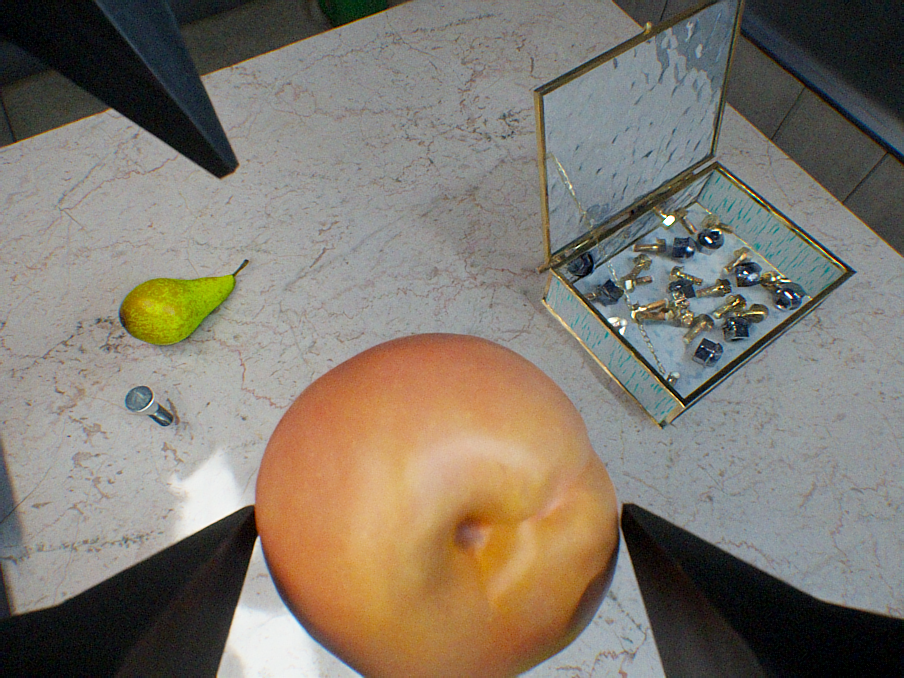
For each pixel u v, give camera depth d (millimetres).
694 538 112
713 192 574
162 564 102
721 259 565
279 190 613
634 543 123
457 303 549
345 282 560
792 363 518
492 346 127
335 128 653
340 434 107
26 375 517
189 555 105
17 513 463
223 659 416
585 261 513
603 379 512
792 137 1204
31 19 107
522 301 549
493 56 707
